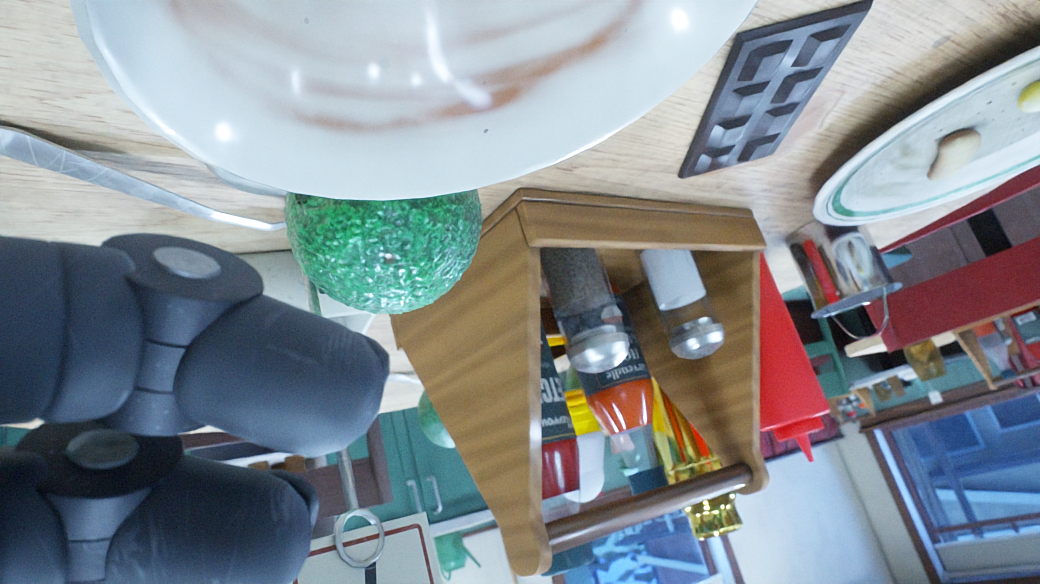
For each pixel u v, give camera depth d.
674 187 0.435
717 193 0.465
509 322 0.382
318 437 0.085
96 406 0.078
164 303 0.079
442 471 2.735
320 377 0.084
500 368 0.390
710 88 0.331
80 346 0.073
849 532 5.089
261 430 0.085
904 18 0.320
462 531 3.301
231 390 0.082
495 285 0.392
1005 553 4.643
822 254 0.582
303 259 0.224
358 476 1.230
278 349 0.084
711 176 0.435
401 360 0.646
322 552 0.220
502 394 0.389
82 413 0.078
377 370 0.091
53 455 0.085
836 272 0.574
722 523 0.643
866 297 0.619
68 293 0.074
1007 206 3.525
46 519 0.079
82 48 0.206
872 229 0.674
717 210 0.484
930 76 0.386
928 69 0.377
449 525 2.623
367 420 0.089
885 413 5.169
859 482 5.348
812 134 0.417
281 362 0.083
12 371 0.069
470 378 0.414
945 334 2.103
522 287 0.372
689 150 0.386
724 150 0.389
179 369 0.082
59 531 0.080
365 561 0.228
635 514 0.426
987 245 1.992
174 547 0.084
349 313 0.365
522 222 0.371
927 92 0.405
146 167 0.268
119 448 0.089
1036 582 4.439
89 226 0.295
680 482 0.467
